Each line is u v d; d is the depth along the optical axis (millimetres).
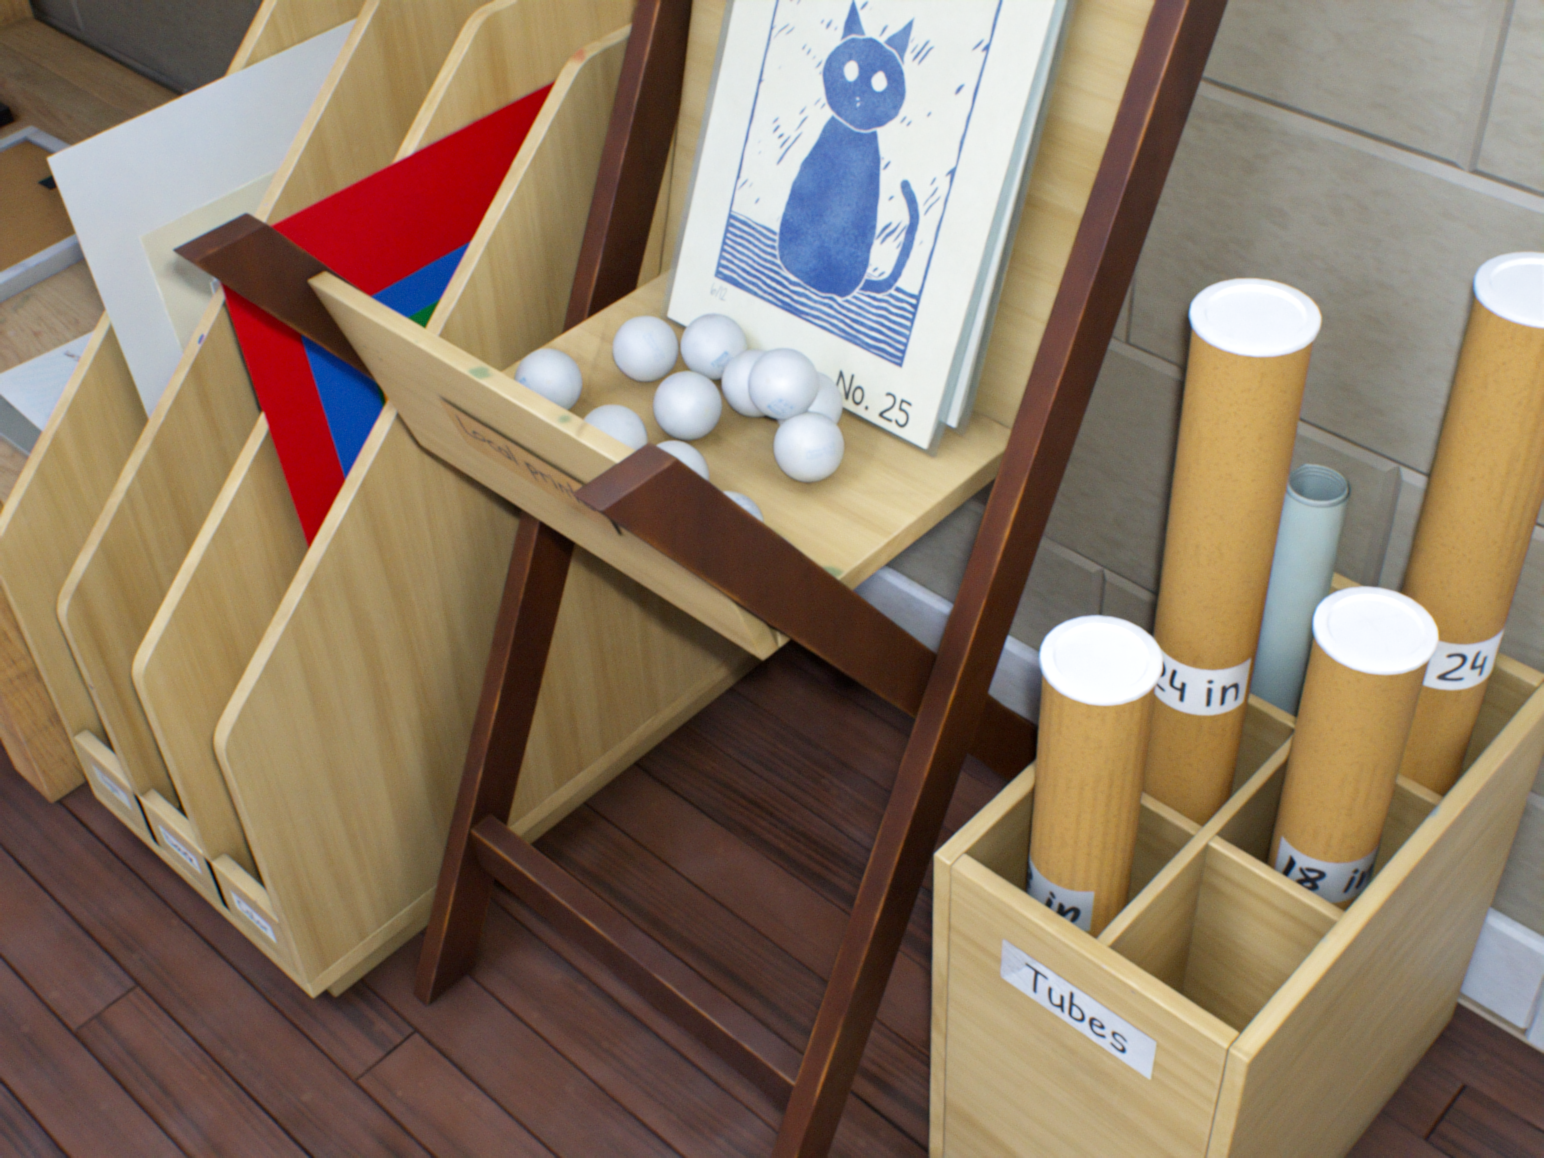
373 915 1347
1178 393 1228
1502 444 915
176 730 1252
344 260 1174
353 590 1182
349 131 1256
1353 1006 1038
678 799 1501
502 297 1164
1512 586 987
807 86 1021
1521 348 878
